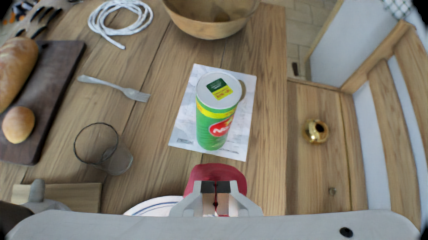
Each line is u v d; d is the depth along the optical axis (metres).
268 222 0.093
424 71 0.491
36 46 0.483
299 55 1.637
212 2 0.609
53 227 0.087
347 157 0.763
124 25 0.591
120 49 0.546
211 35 0.496
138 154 0.420
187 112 0.472
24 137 0.382
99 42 0.555
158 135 0.442
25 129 0.381
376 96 0.701
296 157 0.750
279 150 0.445
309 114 0.838
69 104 0.461
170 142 0.436
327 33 1.278
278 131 0.466
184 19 0.452
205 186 0.138
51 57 0.500
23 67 0.432
